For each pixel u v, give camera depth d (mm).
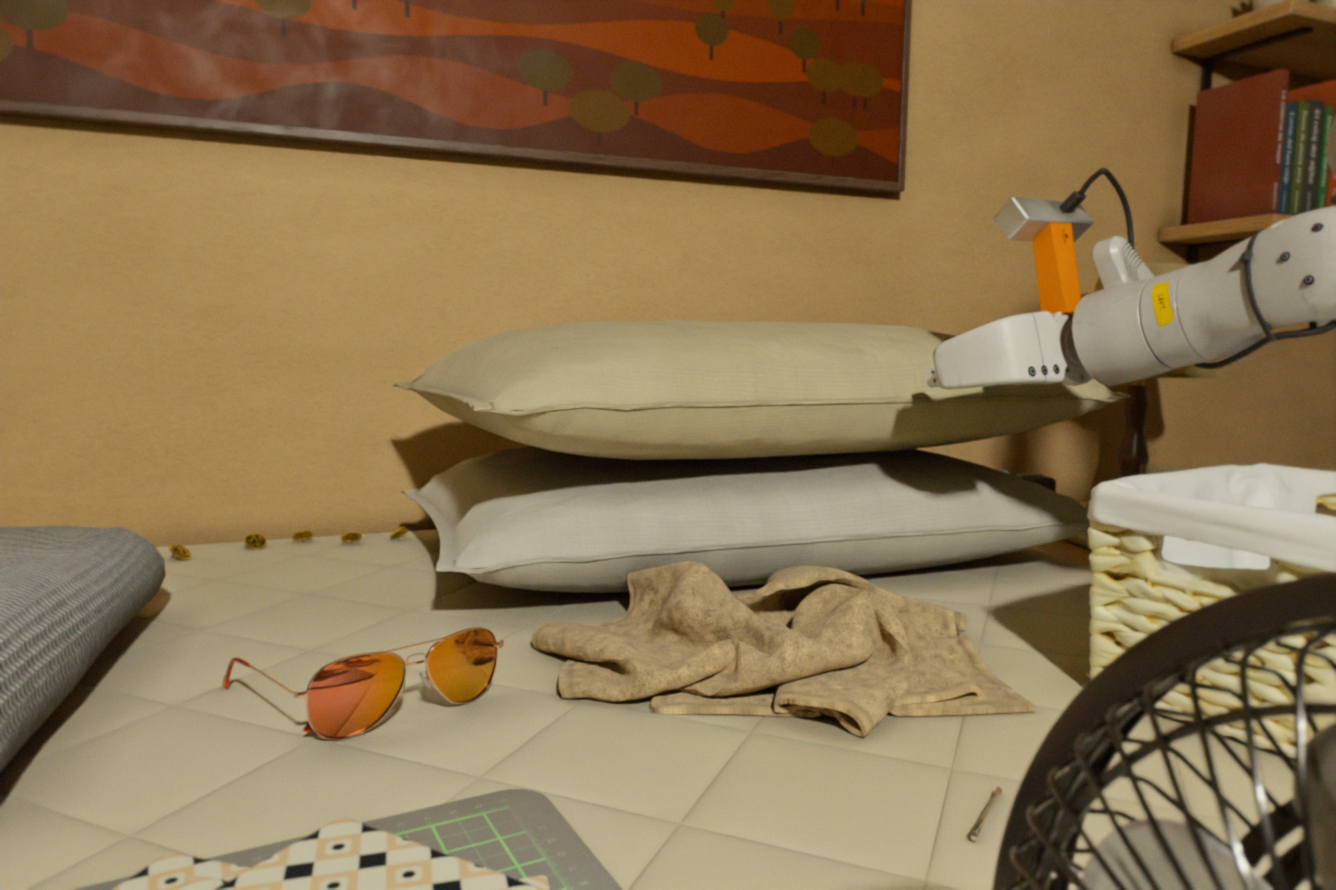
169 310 1062
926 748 528
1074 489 1626
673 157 1245
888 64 1356
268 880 298
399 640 709
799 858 413
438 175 1158
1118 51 1555
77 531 703
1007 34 1465
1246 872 154
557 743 529
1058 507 932
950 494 892
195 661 658
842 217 1387
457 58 1125
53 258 1013
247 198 1079
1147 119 1596
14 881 389
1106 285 715
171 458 1079
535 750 520
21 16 957
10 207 994
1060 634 742
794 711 568
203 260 1069
